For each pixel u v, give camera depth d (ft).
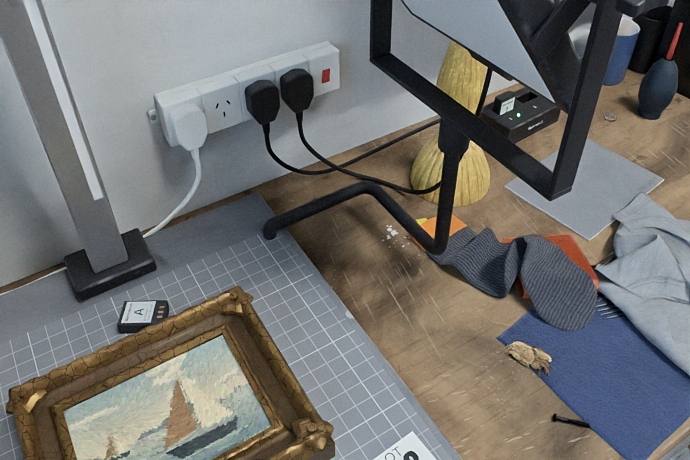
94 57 2.302
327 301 2.388
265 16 2.587
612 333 2.367
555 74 1.557
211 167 2.881
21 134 2.318
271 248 2.604
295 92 2.655
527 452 2.031
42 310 2.387
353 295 2.539
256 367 2.064
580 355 2.298
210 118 2.587
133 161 2.642
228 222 2.728
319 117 3.060
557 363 2.274
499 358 2.300
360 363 2.179
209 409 1.953
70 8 2.160
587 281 2.434
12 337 2.295
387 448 1.947
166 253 2.598
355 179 3.085
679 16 3.415
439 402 2.173
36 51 1.843
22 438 1.820
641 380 2.214
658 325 2.297
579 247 2.624
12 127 2.285
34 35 1.815
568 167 1.684
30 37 1.812
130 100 2.477
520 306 2.477
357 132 3.259
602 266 2.534
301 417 1.907
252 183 3.071
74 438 1.885
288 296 2.410
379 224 2.843
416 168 2.973
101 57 2.317
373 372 2.151
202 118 2.481
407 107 3.354
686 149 3.205
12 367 2.197
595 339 2.349
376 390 2.099
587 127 1.620
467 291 2.540
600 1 1.362
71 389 2.002
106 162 2.576
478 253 2.602
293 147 3.081
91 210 2.255
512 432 2.084
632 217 2.728
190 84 2.558
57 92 1.945
